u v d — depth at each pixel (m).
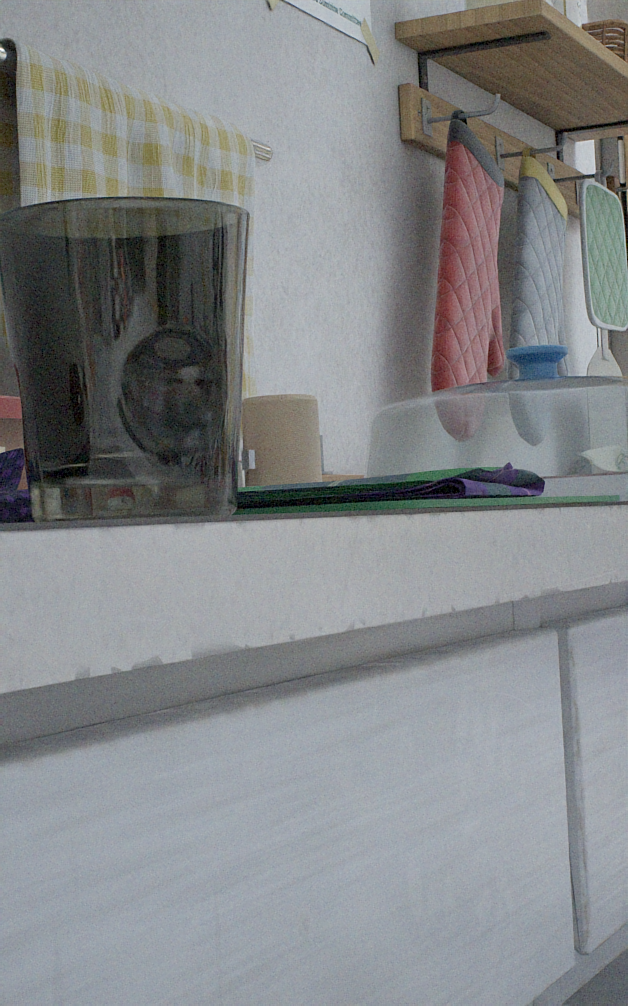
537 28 1.838
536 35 1.853
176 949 0.504
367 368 1.745
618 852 0.896
